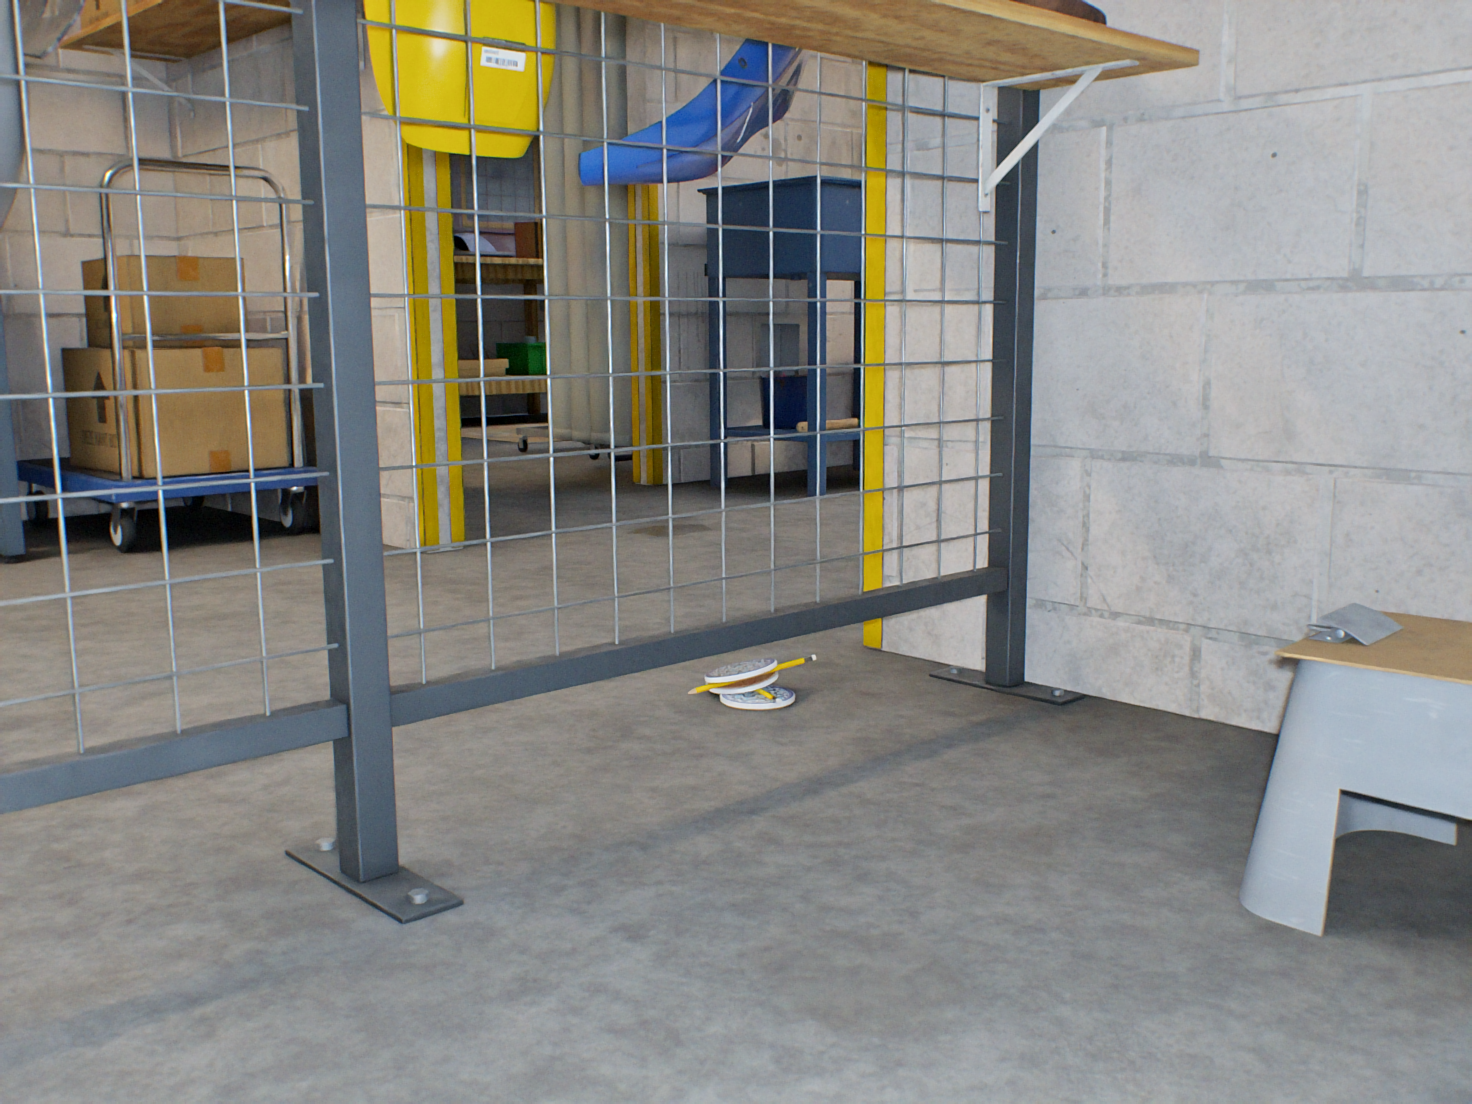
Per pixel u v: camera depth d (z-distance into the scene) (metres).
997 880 1.242
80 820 1.413
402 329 3.038
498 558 3.003
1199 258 1.670
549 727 1.729
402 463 3.105
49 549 3.176
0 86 1.150
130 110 1.043
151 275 3.080
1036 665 1.913
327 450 1.179
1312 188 1.562
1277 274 1.602
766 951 1.105
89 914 1.185
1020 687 1.879
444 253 3.022
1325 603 1.612
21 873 1.276
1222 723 1.724
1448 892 1.209
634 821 1.398
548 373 1.330
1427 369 1.495
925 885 1.232
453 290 3.047
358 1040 0.971
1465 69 1.437
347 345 1.163
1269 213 1.601
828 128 4.707
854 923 1.155
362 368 1.174
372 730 1.220
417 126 1.370
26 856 1.317
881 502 2.080
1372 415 1.543
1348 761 1.112
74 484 3.194
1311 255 1.571
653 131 1.504
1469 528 1.482
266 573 2.840
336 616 1.202
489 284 7.800
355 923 1.163
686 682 1.943
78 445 3.334
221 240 3.656
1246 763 1.567
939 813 1.414
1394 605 1.549
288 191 3.351
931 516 2.018
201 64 3.626
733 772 1.549
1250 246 1.622
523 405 8.042
